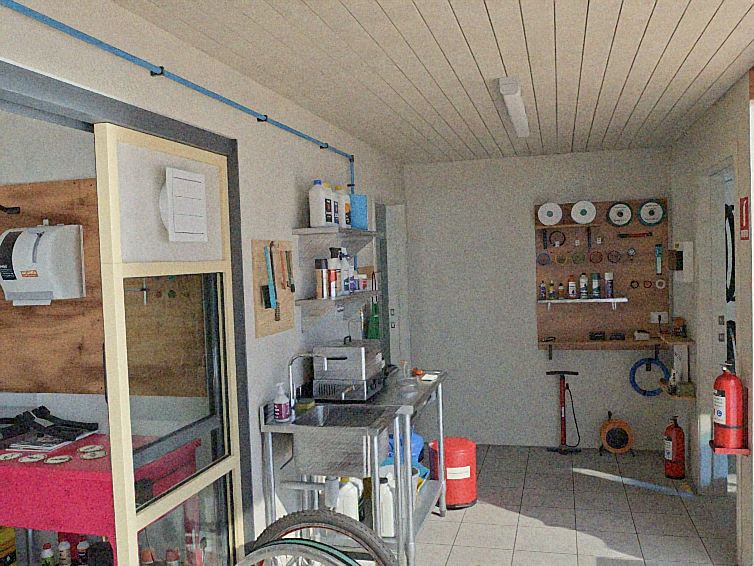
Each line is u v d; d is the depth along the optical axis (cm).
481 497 441.7
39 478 249.2
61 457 259.3
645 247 523.7
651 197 522.4
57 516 247.9
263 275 292.7
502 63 278.1
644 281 525.1
